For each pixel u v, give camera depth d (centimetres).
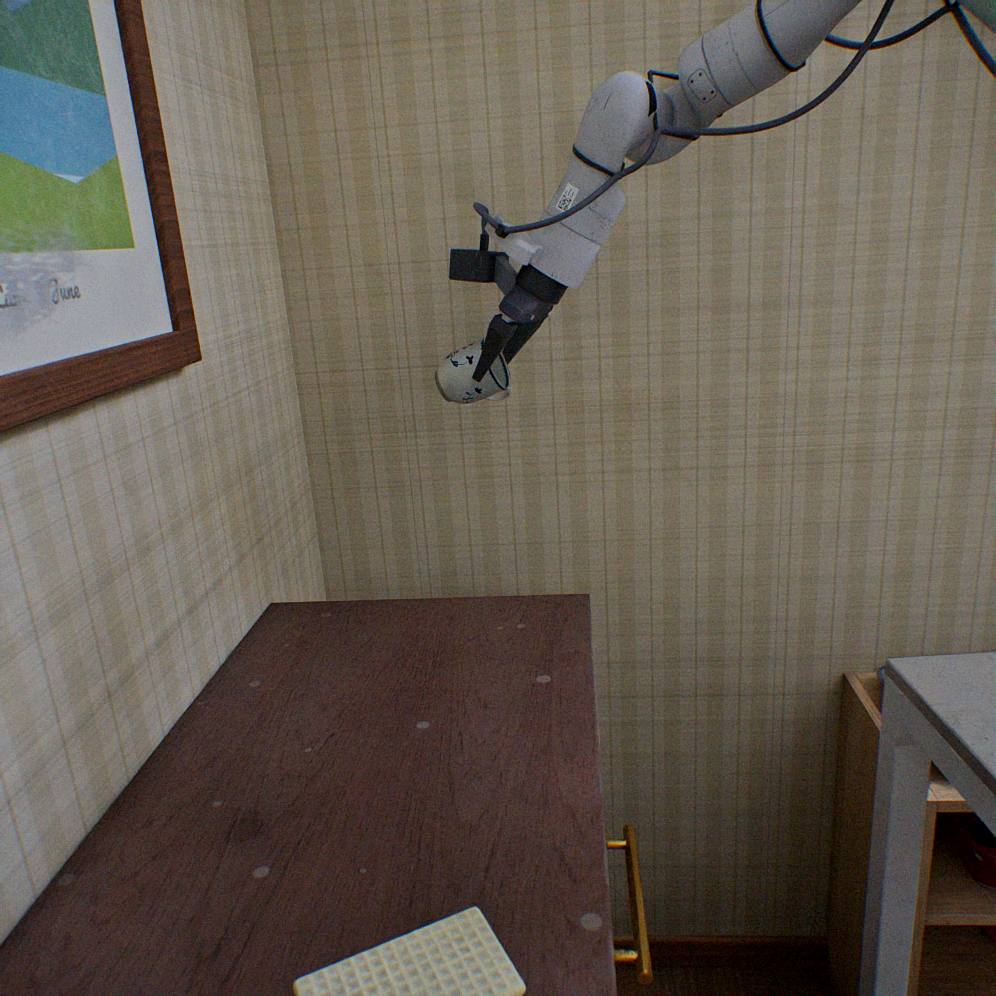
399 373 117.7
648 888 141.3
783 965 142.3
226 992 50.2
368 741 74.5
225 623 92.3
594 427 118.0
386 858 60.2
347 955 52.2
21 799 57.9
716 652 127.1
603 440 118.5
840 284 109.8
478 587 126.8
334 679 85.5
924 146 104.1
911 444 115.4
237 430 97.7
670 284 111.4
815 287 110.1
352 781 69.1
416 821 63.8
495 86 105.7
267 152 110.1
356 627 96.8
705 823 136.5
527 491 121.6
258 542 102.8
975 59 100.8
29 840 58.6
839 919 133.0
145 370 72.8
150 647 76.1
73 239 64.6
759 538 121.1
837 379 113.5
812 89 103.1
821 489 118.3
